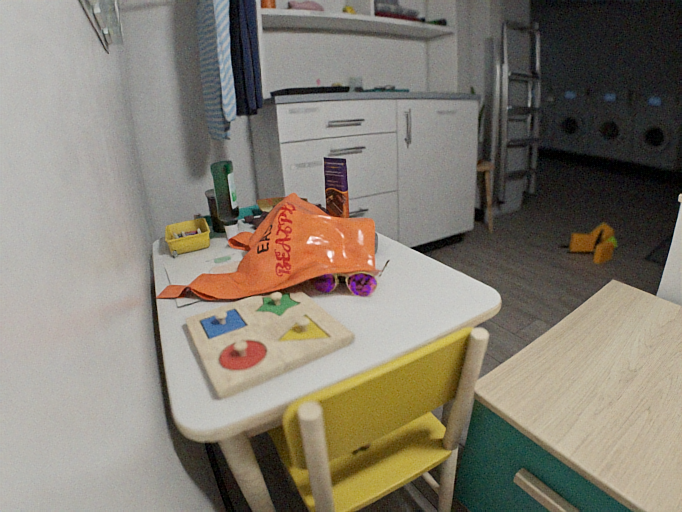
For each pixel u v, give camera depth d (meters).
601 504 0.389
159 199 1.551
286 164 1.414
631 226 2.408
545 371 0.596
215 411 0.386
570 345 0.655
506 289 1.655
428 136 1.751
